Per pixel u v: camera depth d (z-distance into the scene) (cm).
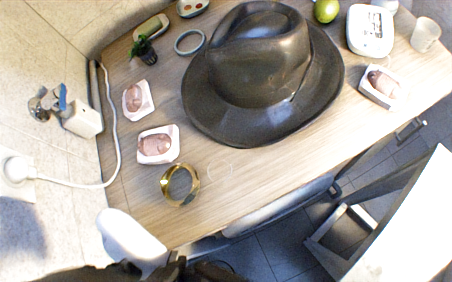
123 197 46.0
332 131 39.7
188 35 56.6
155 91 52.9
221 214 40.0
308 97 41.2
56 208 32.5
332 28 46.8
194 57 52.3
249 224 63.8
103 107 56.2
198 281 13.4
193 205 41.8
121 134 51.5
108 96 56.2
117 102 55.3
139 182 46.1
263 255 116.8
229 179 41.7
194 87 48.0
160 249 17.8
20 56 35.7
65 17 51.0
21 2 38.7
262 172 40.6
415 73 38.6
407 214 31.7
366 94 39.6
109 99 55.6
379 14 39.9
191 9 59.5
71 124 41.8
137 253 15.4
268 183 39.7
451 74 36.2
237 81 38.2
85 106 44.8
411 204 32.0
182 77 50.7
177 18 60.4
